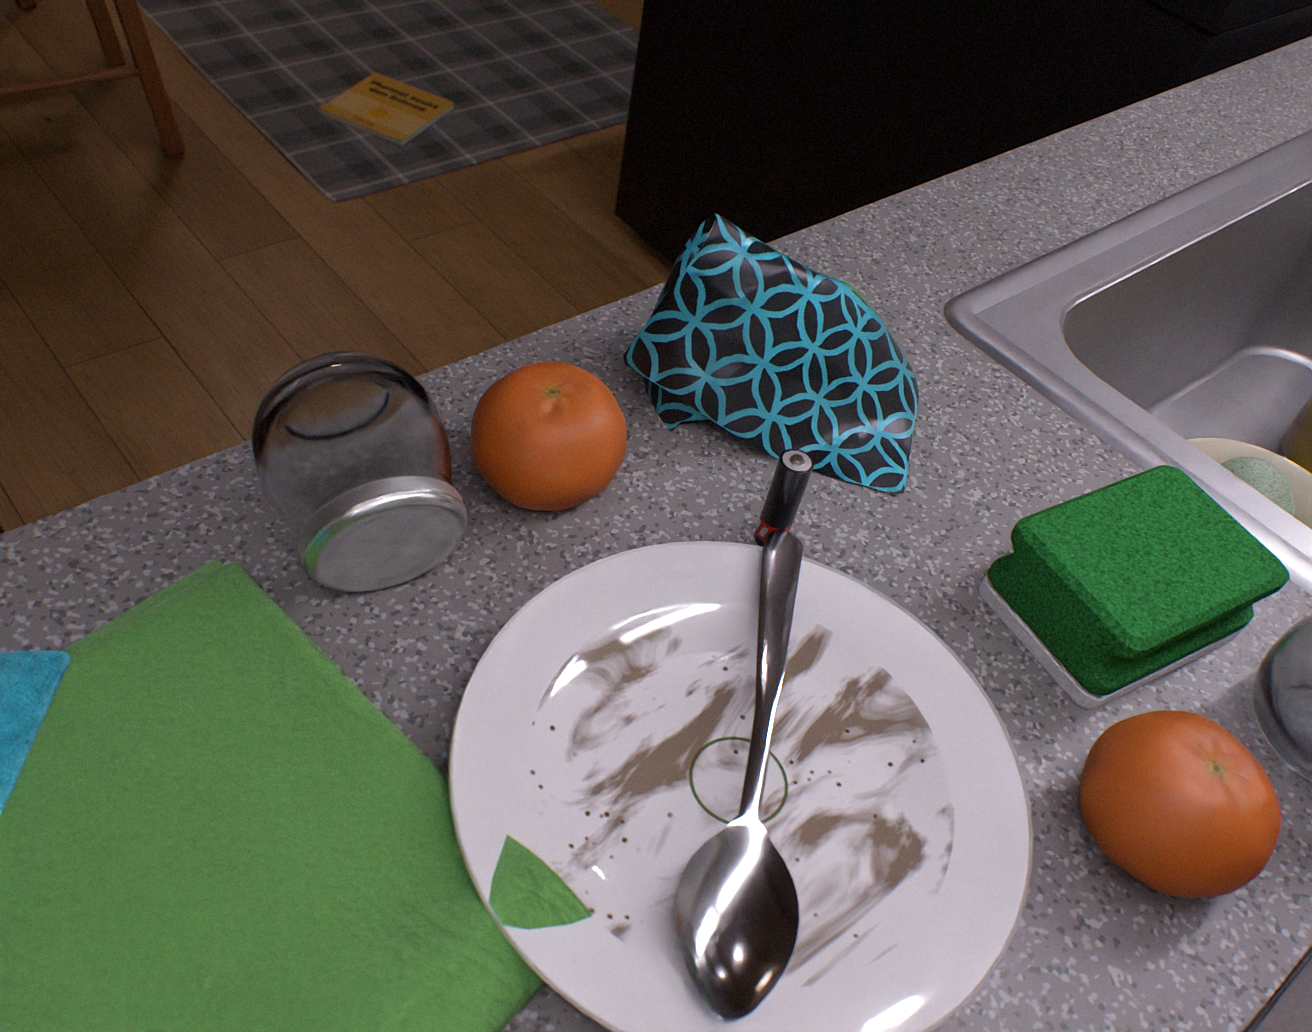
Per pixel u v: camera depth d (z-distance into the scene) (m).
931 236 0.654
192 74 2.361
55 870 0.335
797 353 0.499
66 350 1.769
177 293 1.896
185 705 0.377
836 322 0.504
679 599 0.430
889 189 1.634
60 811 0.347
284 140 2.236
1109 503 0.455
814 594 0.439
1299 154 0.787
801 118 1.712
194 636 0.394
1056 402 0.565
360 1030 0.310
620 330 0.556
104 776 0.357
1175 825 0.360
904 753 0.405
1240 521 0.521
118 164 2.114
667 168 2.010
